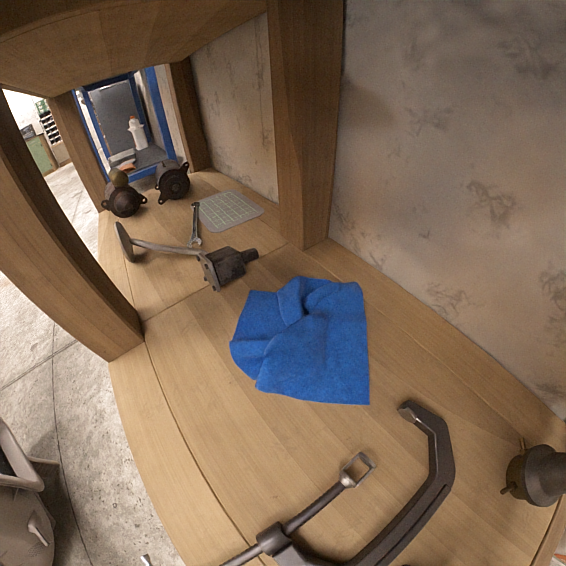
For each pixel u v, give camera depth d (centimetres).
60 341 56.1
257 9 24.5
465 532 14.1
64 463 31.7
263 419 27.6
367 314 38.8
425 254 36.0
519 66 11.6
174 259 51.3
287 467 23.2
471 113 19.1
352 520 18.1
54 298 21.5
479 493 17.0
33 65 16.1
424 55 18.9
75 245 23.8
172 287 45.0
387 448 23.8
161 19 21.1
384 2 17.1
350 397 29.0
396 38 19.8
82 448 35.4
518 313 24.9
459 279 32.2
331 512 19.0
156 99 91.2
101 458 34.8
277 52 26.0
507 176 19.5
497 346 29.8
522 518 12.5
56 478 28.6
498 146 18.6
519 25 8.8
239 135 65.8
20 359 49.5
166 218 65.6
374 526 17.2
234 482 21.8
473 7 10.8
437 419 23.4
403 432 24.9
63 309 23.0
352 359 33.0
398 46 20.4
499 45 11.8
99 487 30.1
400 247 40.0
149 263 50.8
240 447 25.0
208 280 43.9
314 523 18.2
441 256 33.4
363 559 13.4
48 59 17.3
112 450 36.6
